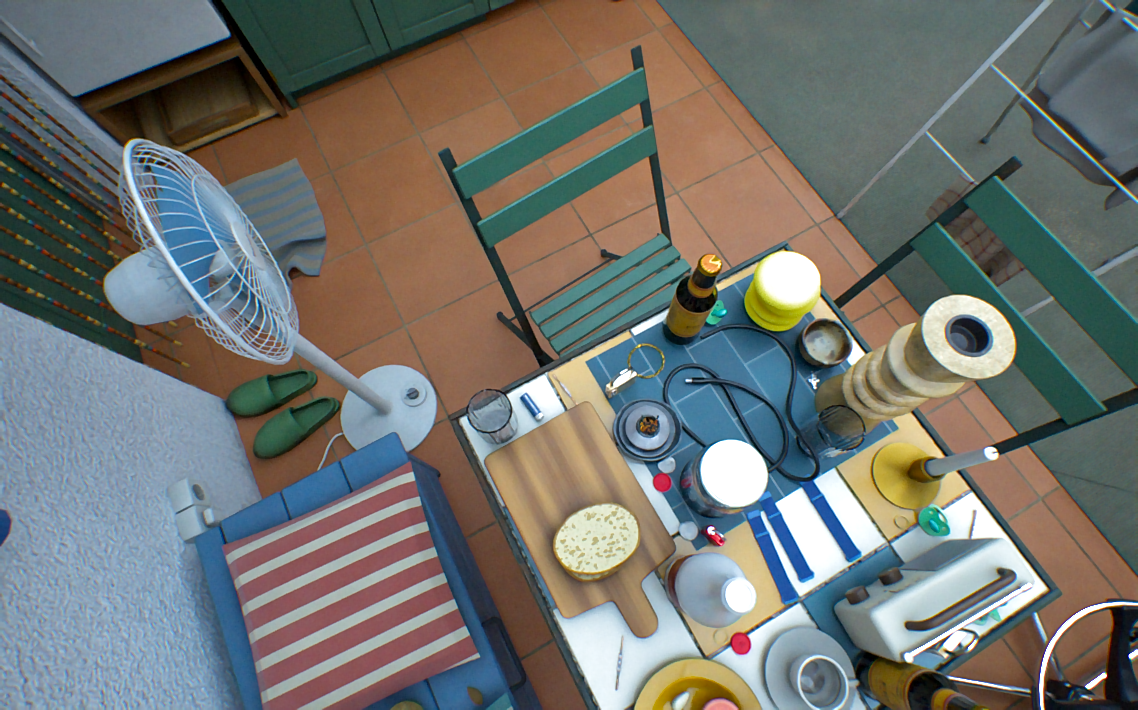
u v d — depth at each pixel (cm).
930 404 162.6
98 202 184.6
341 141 199.3
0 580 77.7
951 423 160.6
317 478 114.2
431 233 185.6
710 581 60.7
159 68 172.9
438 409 165.1
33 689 74.8
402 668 96.9
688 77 206.1
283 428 156.2
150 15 156.1
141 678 91.4
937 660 77.2
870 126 196.4
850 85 202.8
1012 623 78.6
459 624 100.8
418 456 160.5
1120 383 163.2
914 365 65.2
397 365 168.5
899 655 66.9
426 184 192.3
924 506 83.8
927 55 206.8
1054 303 172.2
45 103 157.9
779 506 84.6
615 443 88.4
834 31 211.8
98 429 110.2
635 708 74.6
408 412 161.8
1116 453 156.4
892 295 174.6
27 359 101.9
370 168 195.1
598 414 90.0
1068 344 167.6
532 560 82.7
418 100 204.9
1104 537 149.4
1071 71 126.4
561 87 205.7
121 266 78.3
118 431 115.5
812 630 77.6
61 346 111.9
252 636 100.2
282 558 102.8
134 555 102.9
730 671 75.8
